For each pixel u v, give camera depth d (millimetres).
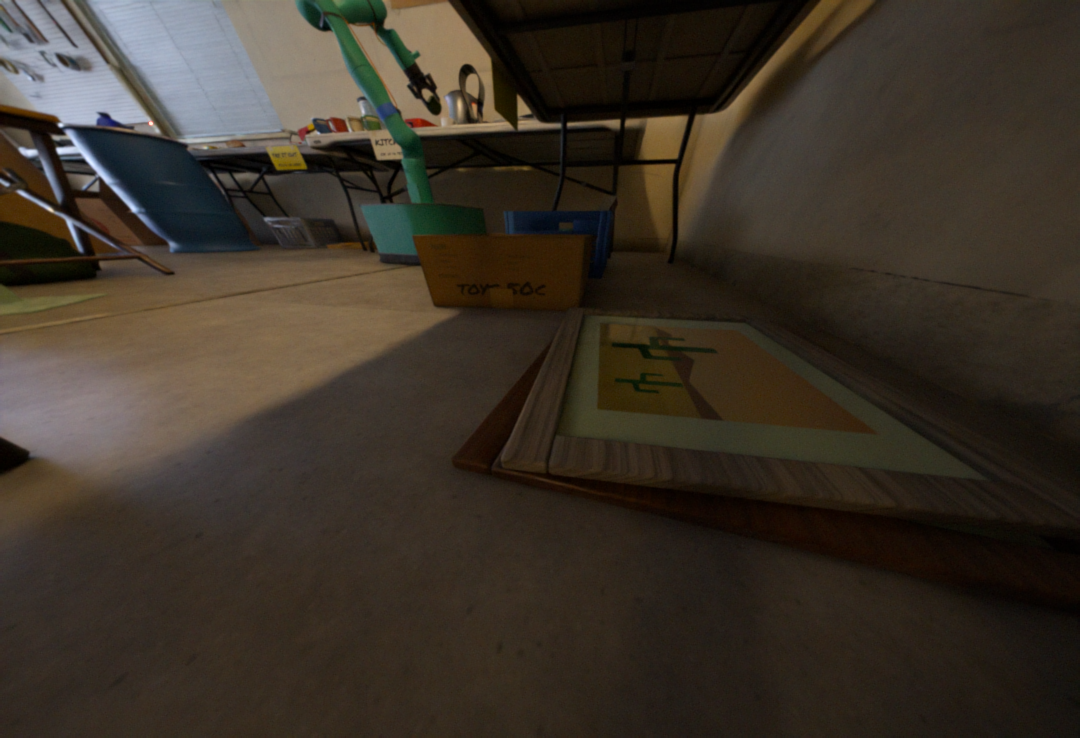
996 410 250
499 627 112
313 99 1923
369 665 102
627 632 111
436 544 142
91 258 813
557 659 104
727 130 1143
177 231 1700
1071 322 218
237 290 716
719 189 1114
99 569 130
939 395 276
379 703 94
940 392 281
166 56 1954
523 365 330
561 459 161
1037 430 226
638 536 146
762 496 147
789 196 626
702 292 739
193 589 123
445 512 158
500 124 1262
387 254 1269
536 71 818
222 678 99
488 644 108
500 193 2097
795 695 96
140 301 602
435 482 176
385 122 1035
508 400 239
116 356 345
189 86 2048
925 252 330
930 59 364
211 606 118
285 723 90
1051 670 102
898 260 360
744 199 862
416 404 255
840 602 121
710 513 145
